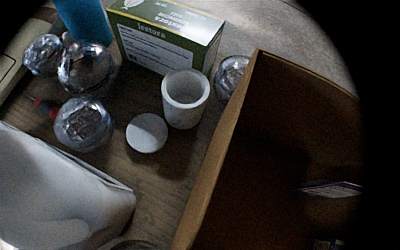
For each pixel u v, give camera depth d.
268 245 0.332
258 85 0.253
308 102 0.235
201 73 0.339
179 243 0.202
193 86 0.379
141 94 0.440
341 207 0.346
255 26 0.810
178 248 0.192
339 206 0.347
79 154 0.399
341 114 0.220
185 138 0.405
